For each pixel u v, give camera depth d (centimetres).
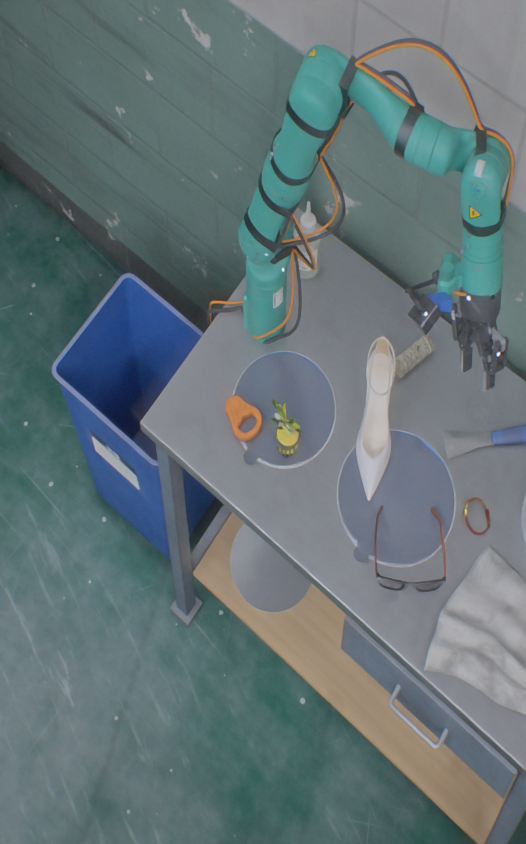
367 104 196.9
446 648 226.8
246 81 266.6
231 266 322.9
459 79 189.3
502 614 229.7
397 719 292.7
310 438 248.9
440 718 236.3
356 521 240.8
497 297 201.1
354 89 197.1
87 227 372.2
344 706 294.0
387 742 290.3
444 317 268.6
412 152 192.8
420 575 236.1
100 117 323.5
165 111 298.2
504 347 202.6
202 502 328.3
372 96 195.4
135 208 341.7
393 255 267.6
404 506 242.2
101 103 318.4
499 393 253.6
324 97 192.8
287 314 262.3
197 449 248.1
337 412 251.8
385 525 240.4
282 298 249.6
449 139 191.1
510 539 239.4
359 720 292.6
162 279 357.6
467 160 195.3
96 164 341.9
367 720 292.6
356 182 260.7
